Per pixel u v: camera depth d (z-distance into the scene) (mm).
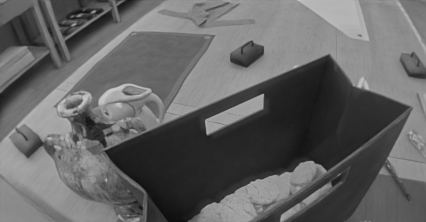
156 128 352
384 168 602
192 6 1521
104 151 327
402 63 926
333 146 472
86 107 383
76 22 2592
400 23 1221
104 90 954
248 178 561
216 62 1026
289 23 1248
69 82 1028
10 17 1758
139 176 389
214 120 790
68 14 2870
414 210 500
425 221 473
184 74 980
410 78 863
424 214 487
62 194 625
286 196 511
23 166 703
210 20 1332
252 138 479
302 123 543
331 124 460
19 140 738
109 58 1137
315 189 279
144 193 277
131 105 593
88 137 407
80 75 1059
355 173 335
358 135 418
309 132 565
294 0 1491
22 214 467
